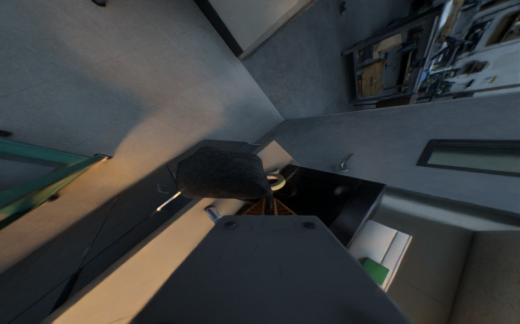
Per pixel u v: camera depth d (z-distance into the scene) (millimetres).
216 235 64
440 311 342
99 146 755
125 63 704
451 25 1342
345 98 2333
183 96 908
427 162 500
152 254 299
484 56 3024
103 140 756
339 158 711
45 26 543
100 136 744
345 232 247
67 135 675
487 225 416
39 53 556
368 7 1796
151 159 928
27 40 532
